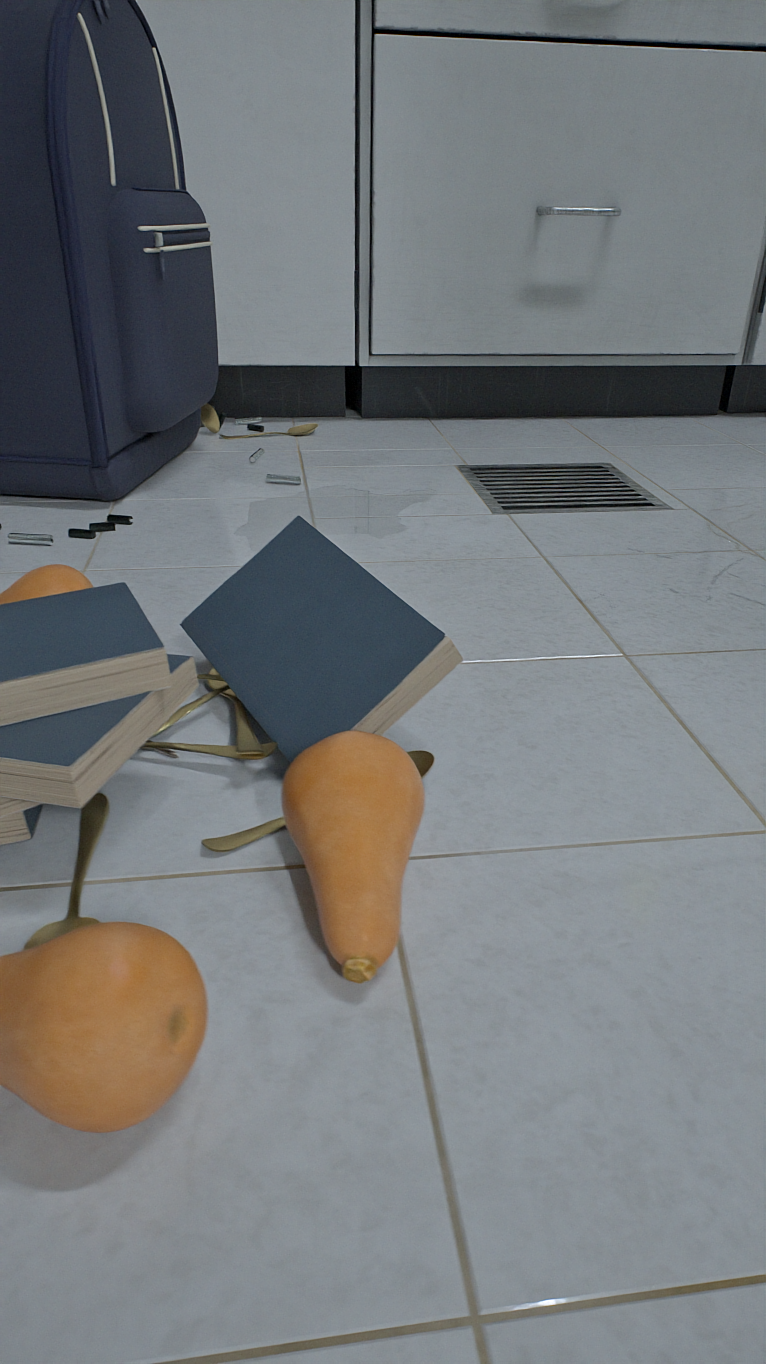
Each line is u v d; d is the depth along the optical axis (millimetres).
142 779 495
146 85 891
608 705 580
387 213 1172
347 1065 334
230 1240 277
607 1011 359
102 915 401
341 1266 271
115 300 860
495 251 1213
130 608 470
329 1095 323
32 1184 292
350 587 539
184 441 1110
